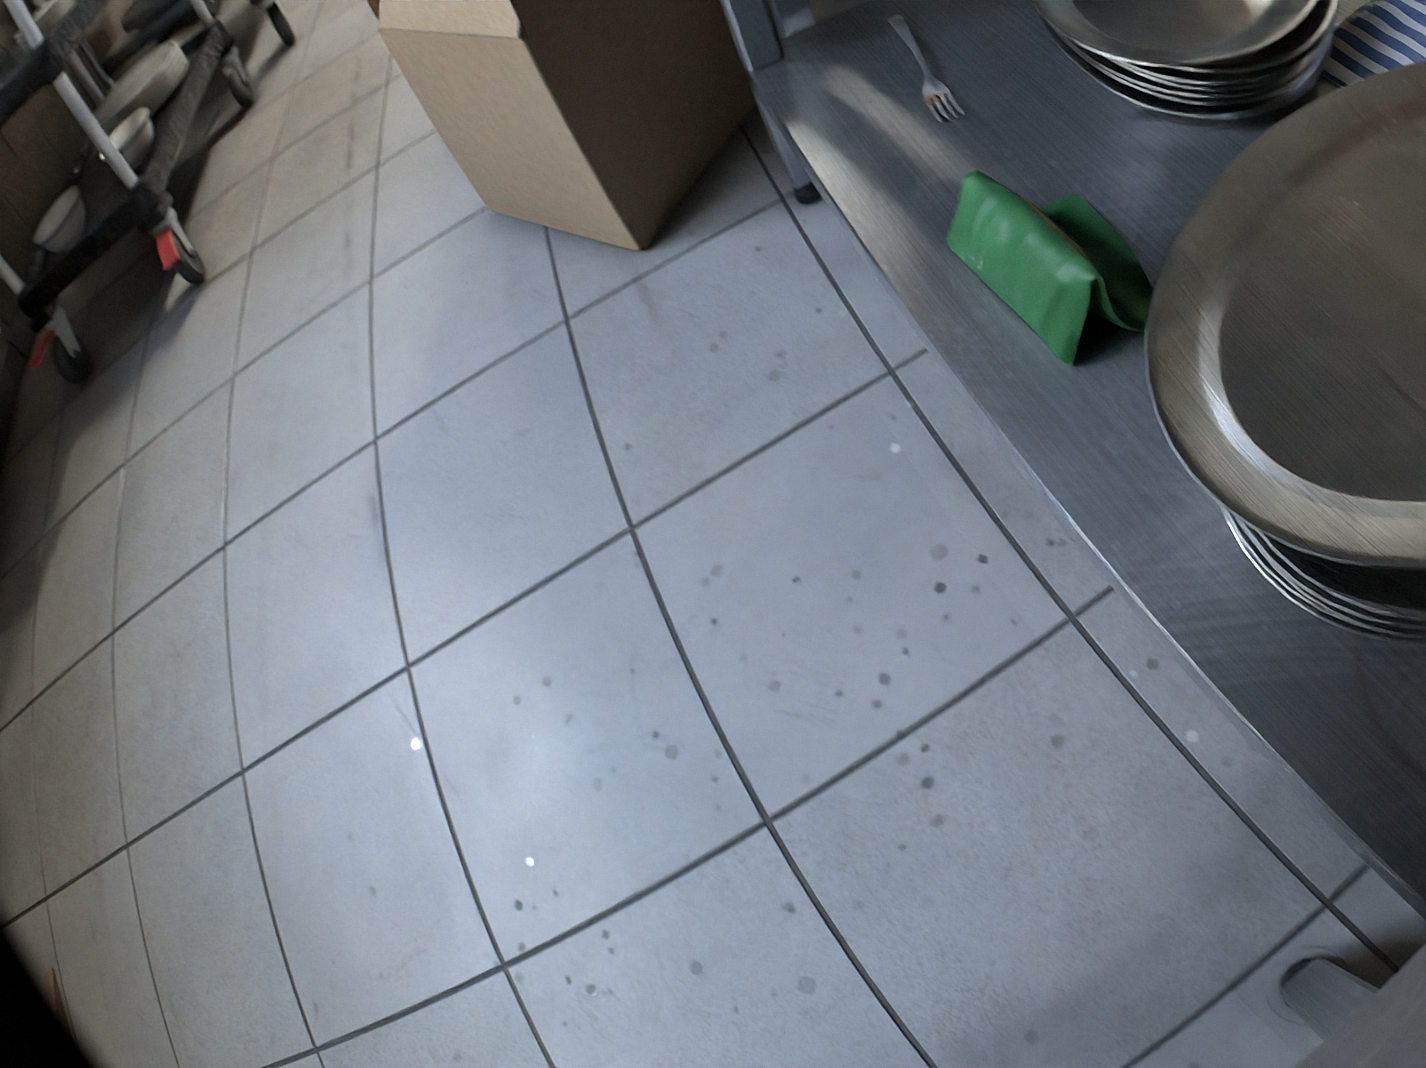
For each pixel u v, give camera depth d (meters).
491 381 0.717
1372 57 0.781
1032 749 0.542
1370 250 0.534
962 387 0.539
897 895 0.456
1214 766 0.539
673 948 0.397
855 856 0.473
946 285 0.587
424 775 0.434
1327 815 0.368
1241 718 0.396
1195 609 0.437
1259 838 0.501
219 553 0.503
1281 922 0.457
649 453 0.684
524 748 0.478
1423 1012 0.100
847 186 0.652
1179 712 0.567
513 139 0.741
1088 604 0.626
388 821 0.394
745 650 0.572
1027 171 0.669
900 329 0.799
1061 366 0.545
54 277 0.504
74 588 0.379
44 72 0.413
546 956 0.364
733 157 0.963
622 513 0.640
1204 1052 0.390
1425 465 0.431
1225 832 0.504
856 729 0.540
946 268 0.598
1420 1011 0.101
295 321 0.736
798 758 0.518
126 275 0.742
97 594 0.394
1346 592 0.384
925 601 0.617
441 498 0.617
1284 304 0.501
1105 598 0.628
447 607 0.545
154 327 0.686
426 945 0.332
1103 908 0.463
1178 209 0.645
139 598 0.422
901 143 0.689
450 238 0.852
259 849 0.318
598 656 0.547
